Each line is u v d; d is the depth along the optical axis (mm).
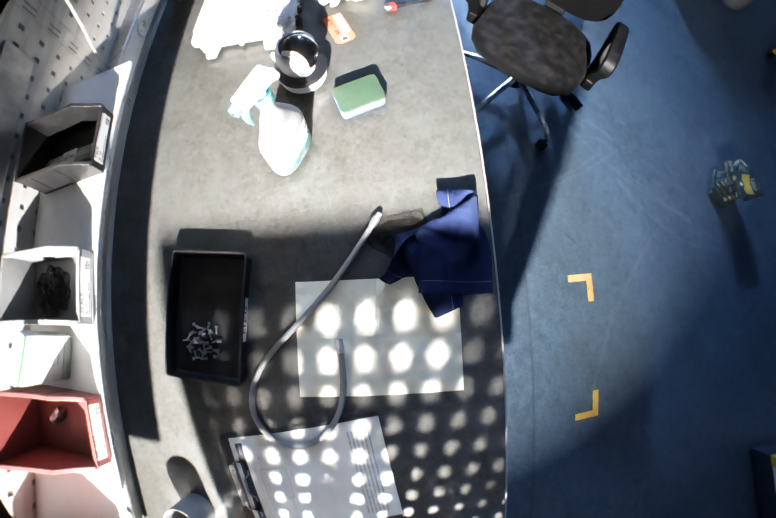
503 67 1275
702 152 1667
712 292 1538
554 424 1463
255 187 750
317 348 699
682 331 1512
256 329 705
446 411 678
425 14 818
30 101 440
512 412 1477
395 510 642
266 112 570
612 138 1670
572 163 1647
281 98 782
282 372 692
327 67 793
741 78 1764
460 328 702
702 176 1642
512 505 1405
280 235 733
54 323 378
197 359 692
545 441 1452
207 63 805
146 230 739
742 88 1751
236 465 657
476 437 669
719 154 1667
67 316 440
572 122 1682
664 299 1540
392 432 673
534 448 1448
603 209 1611
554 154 1654
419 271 701
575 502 1393
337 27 811
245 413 679
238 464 658
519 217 1607
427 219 735
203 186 752
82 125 483
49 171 411
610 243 1586
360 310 709
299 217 738
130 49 673
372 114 772
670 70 1758
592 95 1710
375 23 813
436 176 749
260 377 690
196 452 664
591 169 1643
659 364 1490
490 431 670
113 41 649
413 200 742
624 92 1718
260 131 613
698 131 1689
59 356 404
